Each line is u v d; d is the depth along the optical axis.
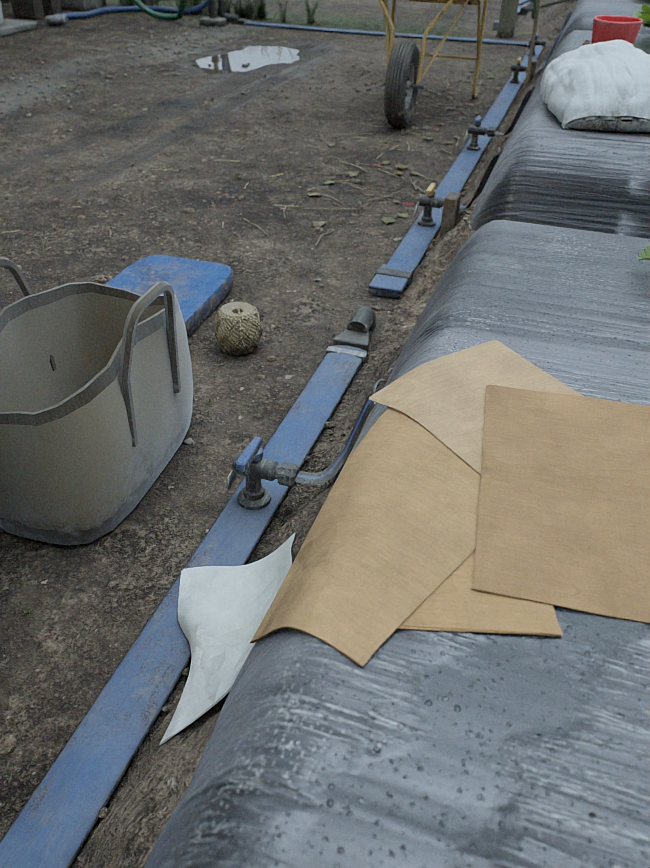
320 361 1.226
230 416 1.089
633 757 0.349
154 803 0.562
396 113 2.348
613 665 0.390
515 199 1.266
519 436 0.545
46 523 0.837
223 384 1.160
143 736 0.666
